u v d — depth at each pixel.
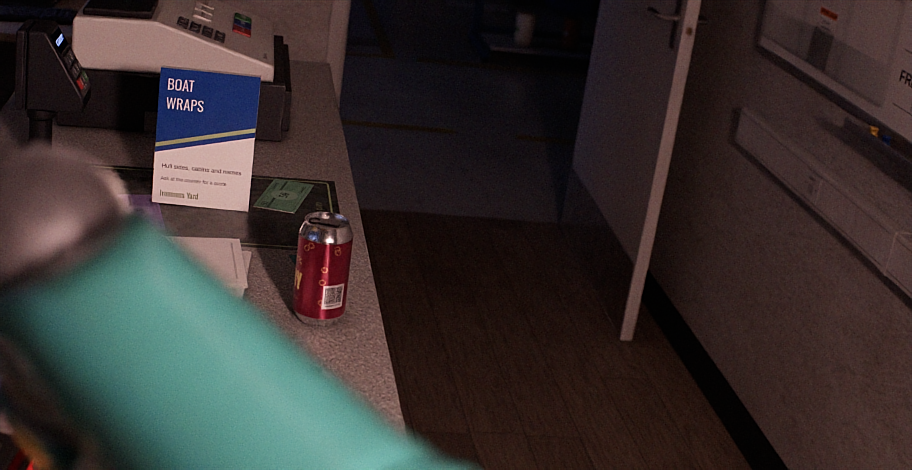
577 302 3.885
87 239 0.390
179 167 1.724
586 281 4.060
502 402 3.198
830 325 2.692
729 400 3.222
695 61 3.644
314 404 0.314
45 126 1.778
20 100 1.728
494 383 3.293
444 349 3.447
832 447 2.629
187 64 2.021
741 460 3.058
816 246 2.791
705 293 3.459
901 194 2.415
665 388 3.393
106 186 0.412
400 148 5.169
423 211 4.481
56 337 0.349
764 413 3.003
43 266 0.383
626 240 3.654
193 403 0.315
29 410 0.467
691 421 3.227
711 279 3.422
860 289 2.565
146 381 0.324
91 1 2.024
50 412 0.461
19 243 0.385
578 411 3.204
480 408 3.152
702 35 3.596
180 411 0.315
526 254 4.217
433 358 3.385
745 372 3.141
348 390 0.332
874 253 2.439
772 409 2.959
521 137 5.571
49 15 3.507
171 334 0.332
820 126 2.803
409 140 5.295
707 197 3.492
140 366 0.328
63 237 0.391
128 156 1.920
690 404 3.320
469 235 4.314
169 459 0.311
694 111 3.633
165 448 0.313
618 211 3.764
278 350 0.334
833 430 2.633
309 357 0.342
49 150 0.408
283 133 2.139
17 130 1.972
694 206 3.589
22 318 0.361
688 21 3.258
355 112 5.599
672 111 3.359
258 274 1.559
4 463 1.003
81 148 1.927
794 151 2.851
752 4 3.233
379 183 4.709
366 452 0.300
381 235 4.202
